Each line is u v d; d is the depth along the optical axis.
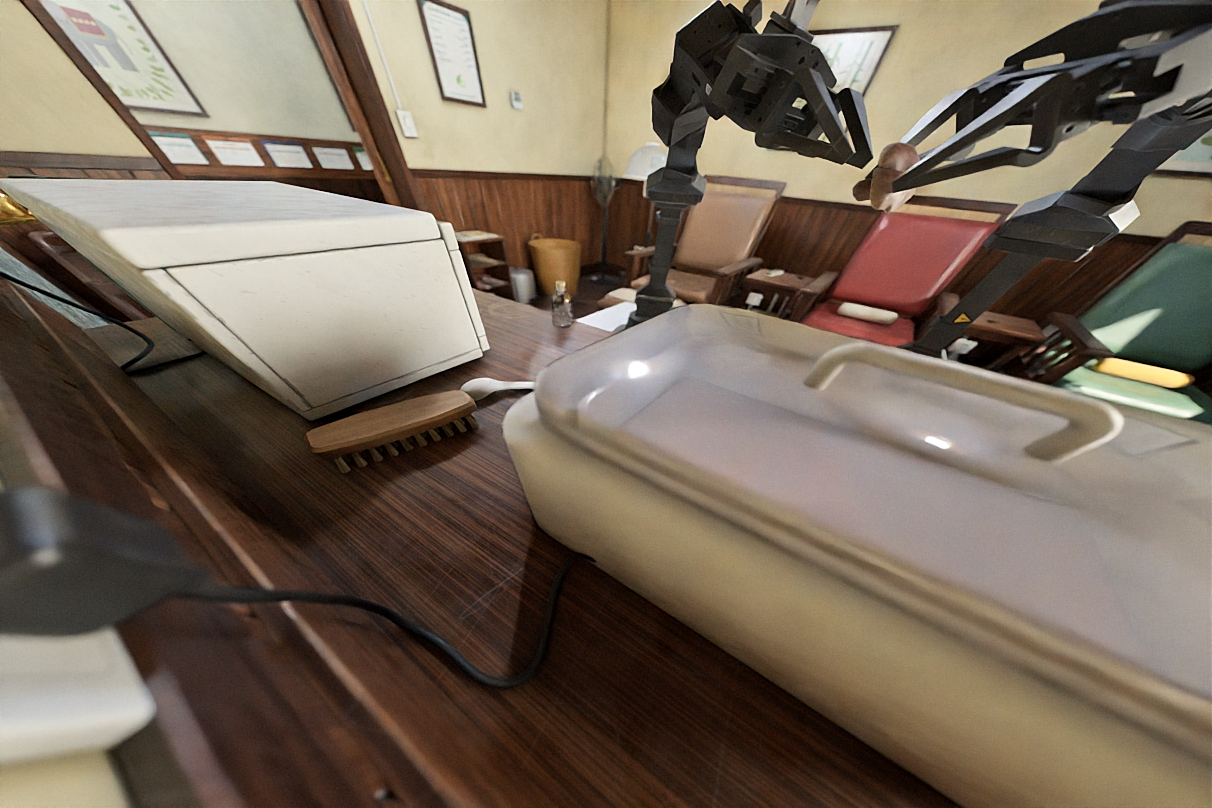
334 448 0.296
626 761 0.179
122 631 0.091
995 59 1.629
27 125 1.065
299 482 0.308
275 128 2.192
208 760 0.074
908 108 1.865
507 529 0.285
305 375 0.329
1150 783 0.088
